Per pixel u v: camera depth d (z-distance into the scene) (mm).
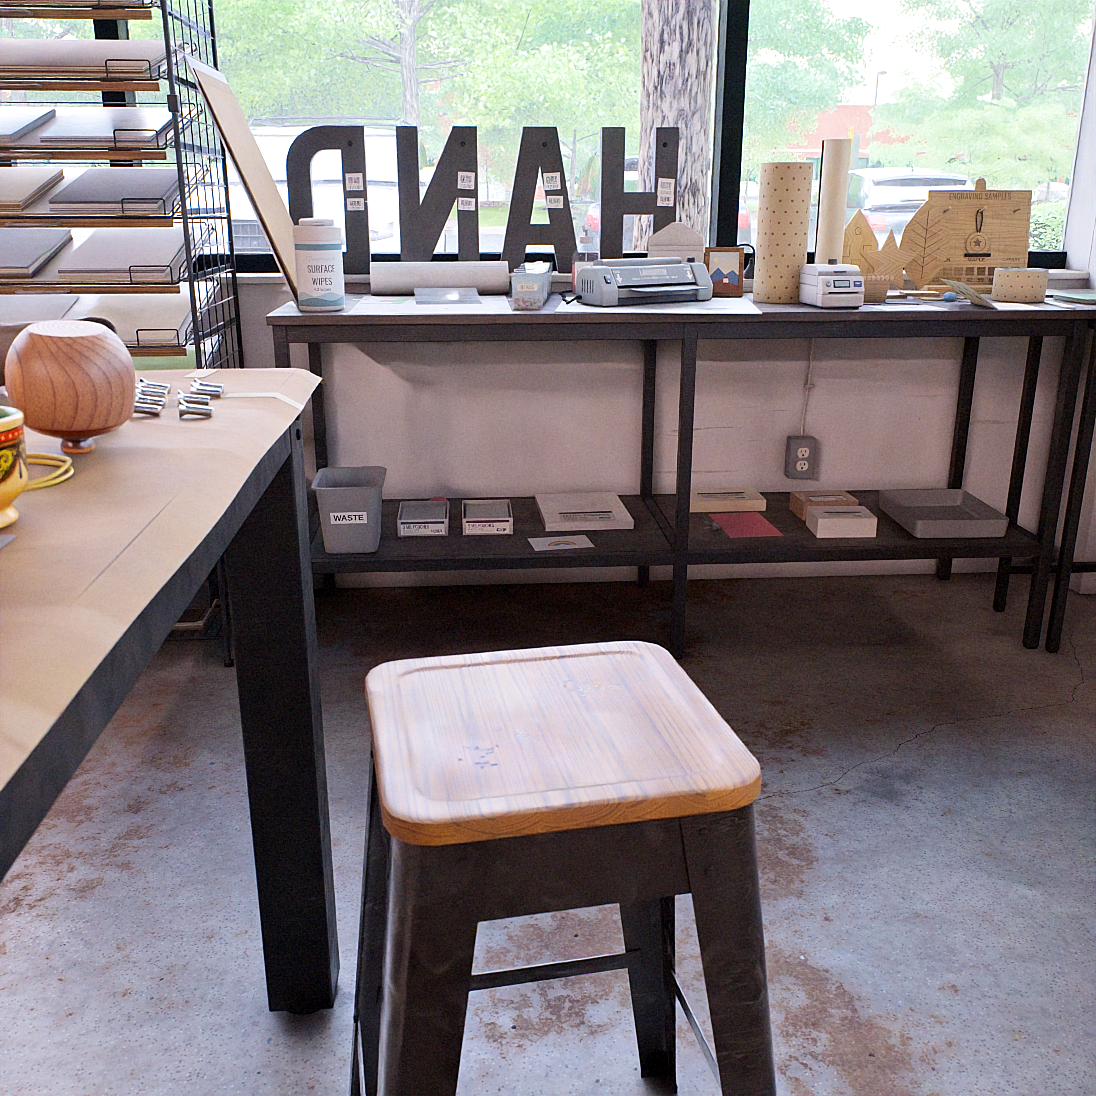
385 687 1052
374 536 2611
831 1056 1459
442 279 2818
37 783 513
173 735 2328
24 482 687
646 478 3105
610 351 3045
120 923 1726
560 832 862
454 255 3049
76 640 528
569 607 3055
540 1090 1403
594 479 3157
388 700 1024
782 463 3184
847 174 2741
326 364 2998
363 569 2576
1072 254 3148
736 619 2969
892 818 2018
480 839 836
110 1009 1543
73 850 1918
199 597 2600
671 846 886
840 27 25896
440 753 931
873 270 2761
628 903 1300
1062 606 2711
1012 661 2701
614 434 3120
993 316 2485
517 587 3212
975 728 2360
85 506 737
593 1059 1454
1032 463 3242
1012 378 3156
